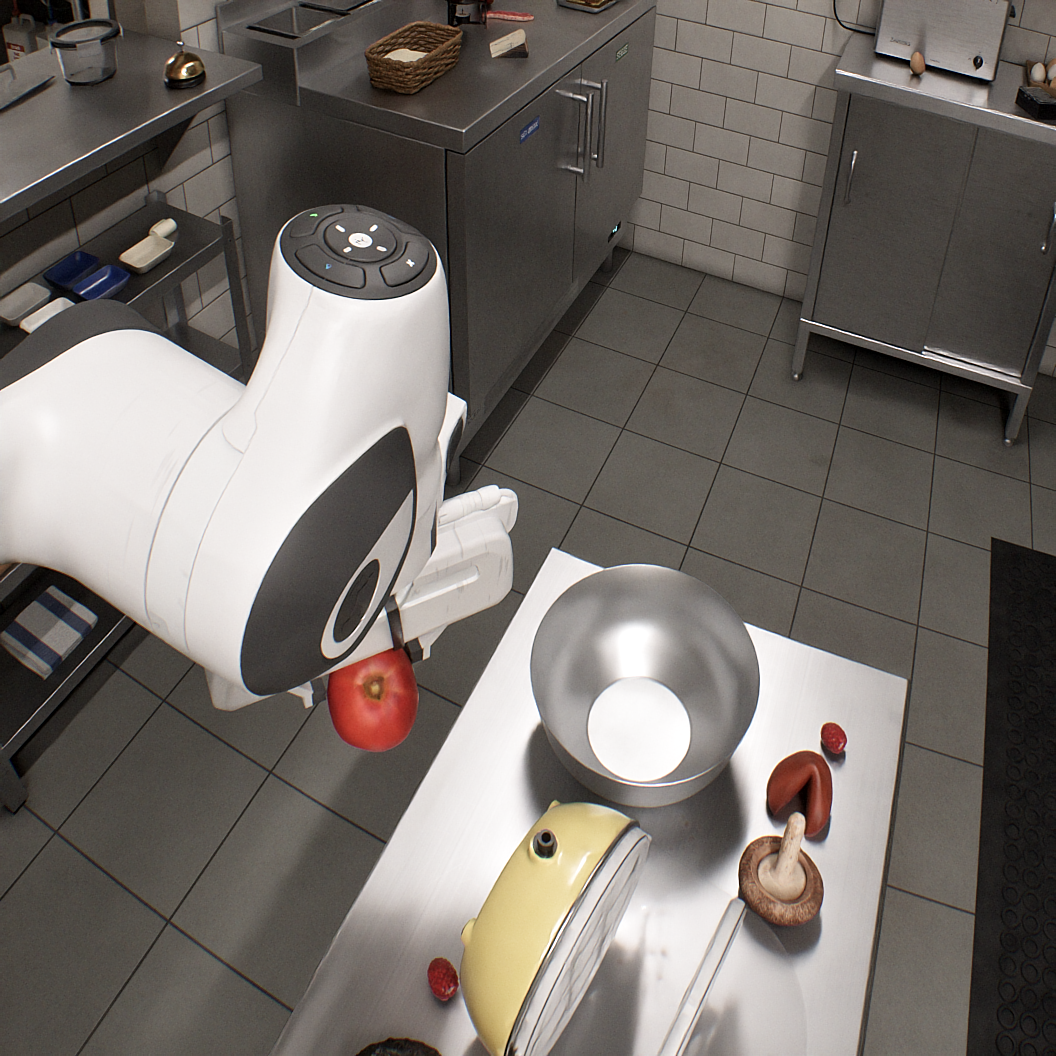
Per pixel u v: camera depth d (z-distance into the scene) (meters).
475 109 1.809
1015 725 1.758
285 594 0.283
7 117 1.379
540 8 2.439
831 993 0.566
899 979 1.326
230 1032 1.129
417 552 0.428
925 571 2.122
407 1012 0.523
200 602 0.277
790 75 2.798
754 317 2.980
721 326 2.915
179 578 0.278
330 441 0.312
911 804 1.606
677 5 2.838
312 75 1.865
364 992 0.528
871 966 0.584
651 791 0.616
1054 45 2.484
